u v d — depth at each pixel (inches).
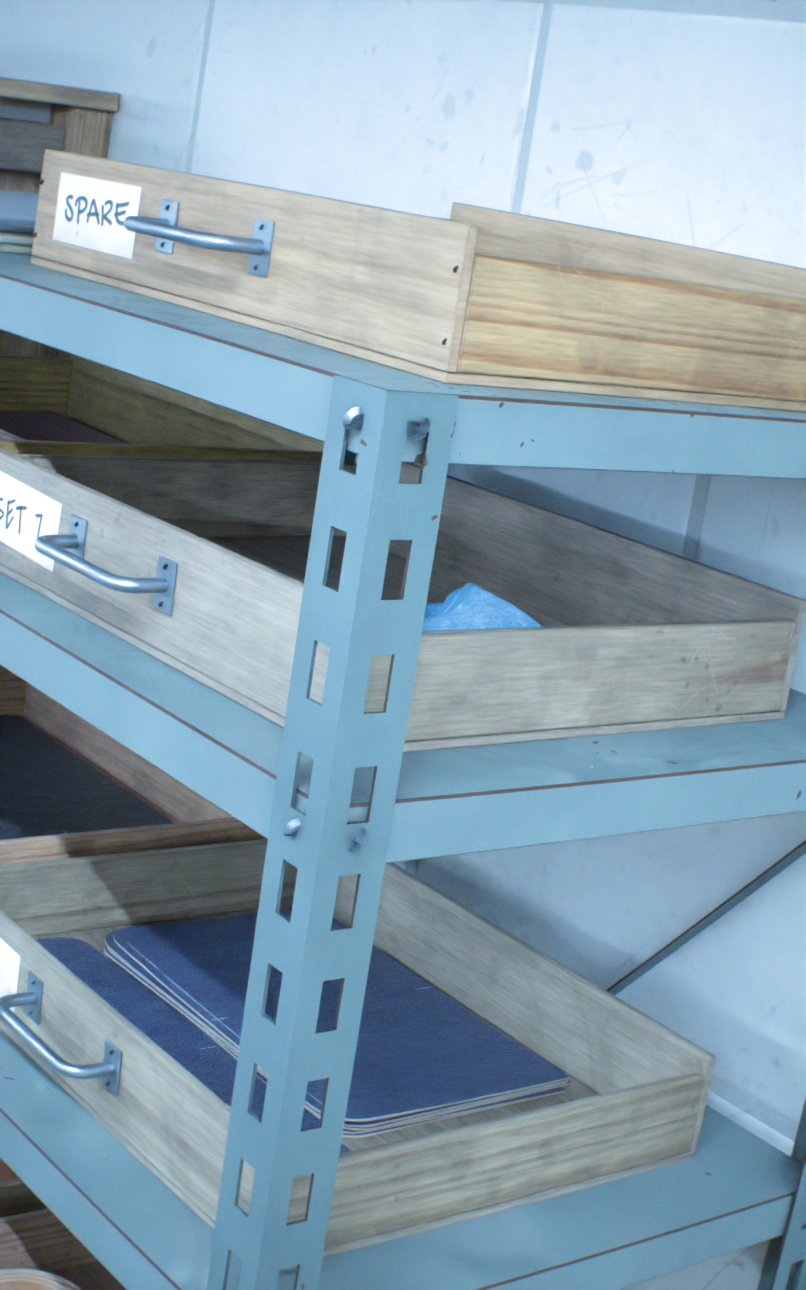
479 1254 41.45
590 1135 44.49
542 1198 44.12
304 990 34.68
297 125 63.77
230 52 66.80
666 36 50.67
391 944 56.04
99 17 73.95
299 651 34.27
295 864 34.55
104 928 54.98
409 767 36.86
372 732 33.96
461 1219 42.66
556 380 35.96
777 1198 45.73
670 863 51.51
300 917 34.47
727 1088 50.12
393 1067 48.25
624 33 51.89
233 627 39.25
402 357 35.42
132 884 55.15
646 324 36.84
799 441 38.65
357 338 36.49
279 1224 35.94
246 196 39.41
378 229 35.90
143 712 38.70
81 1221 41.53
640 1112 45.35
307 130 63.33
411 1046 49.56
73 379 69.60
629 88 51.83
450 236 34.24
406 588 33.53
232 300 39.89
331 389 33.54
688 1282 51.19
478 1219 42.91
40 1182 42.96
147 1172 42.71
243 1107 36.11
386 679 36.94
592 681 40.36
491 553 51.83
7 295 42.92
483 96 56.45
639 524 52.15
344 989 35.25
